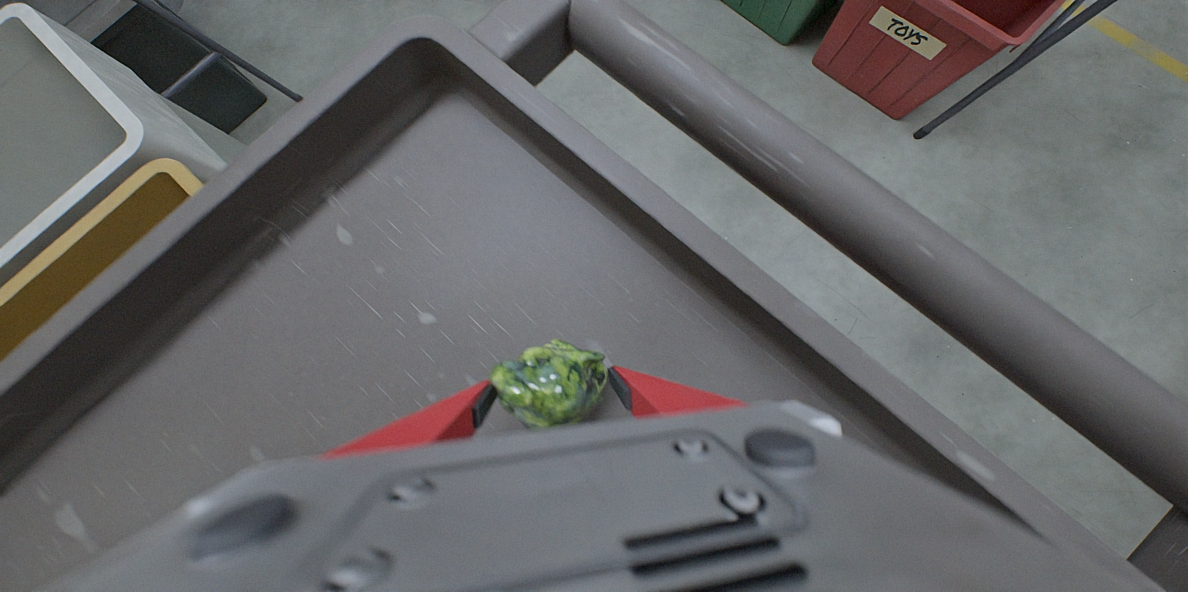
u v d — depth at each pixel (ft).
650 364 0.514
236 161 0.498
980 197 3.358
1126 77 3.429
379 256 0.564
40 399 0.518
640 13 0.505
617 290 0.532
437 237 0.562
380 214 0.574
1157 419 0.392
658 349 0.516
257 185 0.515
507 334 0.533
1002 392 3.114
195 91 3.485
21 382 0.484
